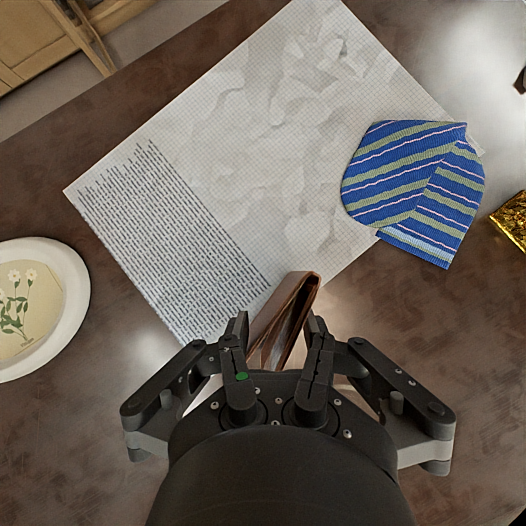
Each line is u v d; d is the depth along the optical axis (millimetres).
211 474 58
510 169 292
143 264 305
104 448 294
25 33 973
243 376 113
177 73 318
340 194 299
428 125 279
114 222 309
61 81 1139
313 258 296
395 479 78
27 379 303
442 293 287
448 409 96
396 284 290
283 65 312
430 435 94
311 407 92
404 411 104
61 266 289
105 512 289
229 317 296
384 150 288
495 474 273
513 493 271
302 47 312
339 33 311
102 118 319
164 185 309
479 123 297
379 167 291
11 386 303
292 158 304
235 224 302
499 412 277
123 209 310
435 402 98
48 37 1021
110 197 312
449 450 93
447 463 95
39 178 318
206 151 310
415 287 289
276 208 301
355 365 139
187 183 308
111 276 306
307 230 298
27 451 297
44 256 292
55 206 315
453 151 292
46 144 320
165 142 313
